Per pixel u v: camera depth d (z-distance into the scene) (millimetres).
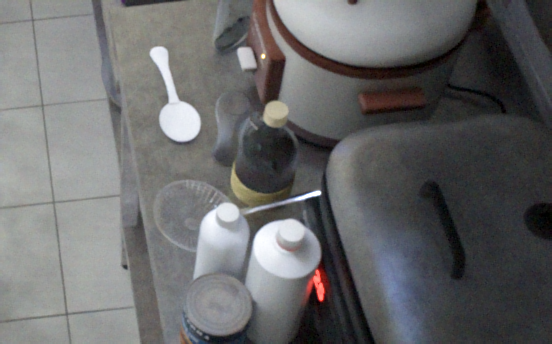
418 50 1431
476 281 1188
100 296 2445
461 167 1278
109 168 2655
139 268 2258
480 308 1170
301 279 1290
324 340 1359
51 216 2580
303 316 1468
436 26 1437
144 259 2270
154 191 1600
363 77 1465
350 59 1447
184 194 1581
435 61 1462
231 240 1348
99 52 2884
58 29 2940
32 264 2503
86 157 2679
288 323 1384
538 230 1214
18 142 2717
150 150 1645
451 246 1180
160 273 1517
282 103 1455
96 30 2748
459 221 1234
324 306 1341
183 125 1669
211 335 1342
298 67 1518
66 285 2466
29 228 2562
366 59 1440
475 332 1156
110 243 2527
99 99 2790
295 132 1627
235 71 1731
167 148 1646
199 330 1347
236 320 1349
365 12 1448
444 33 1437
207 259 1390
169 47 1768
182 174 1616
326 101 1530
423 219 1238
